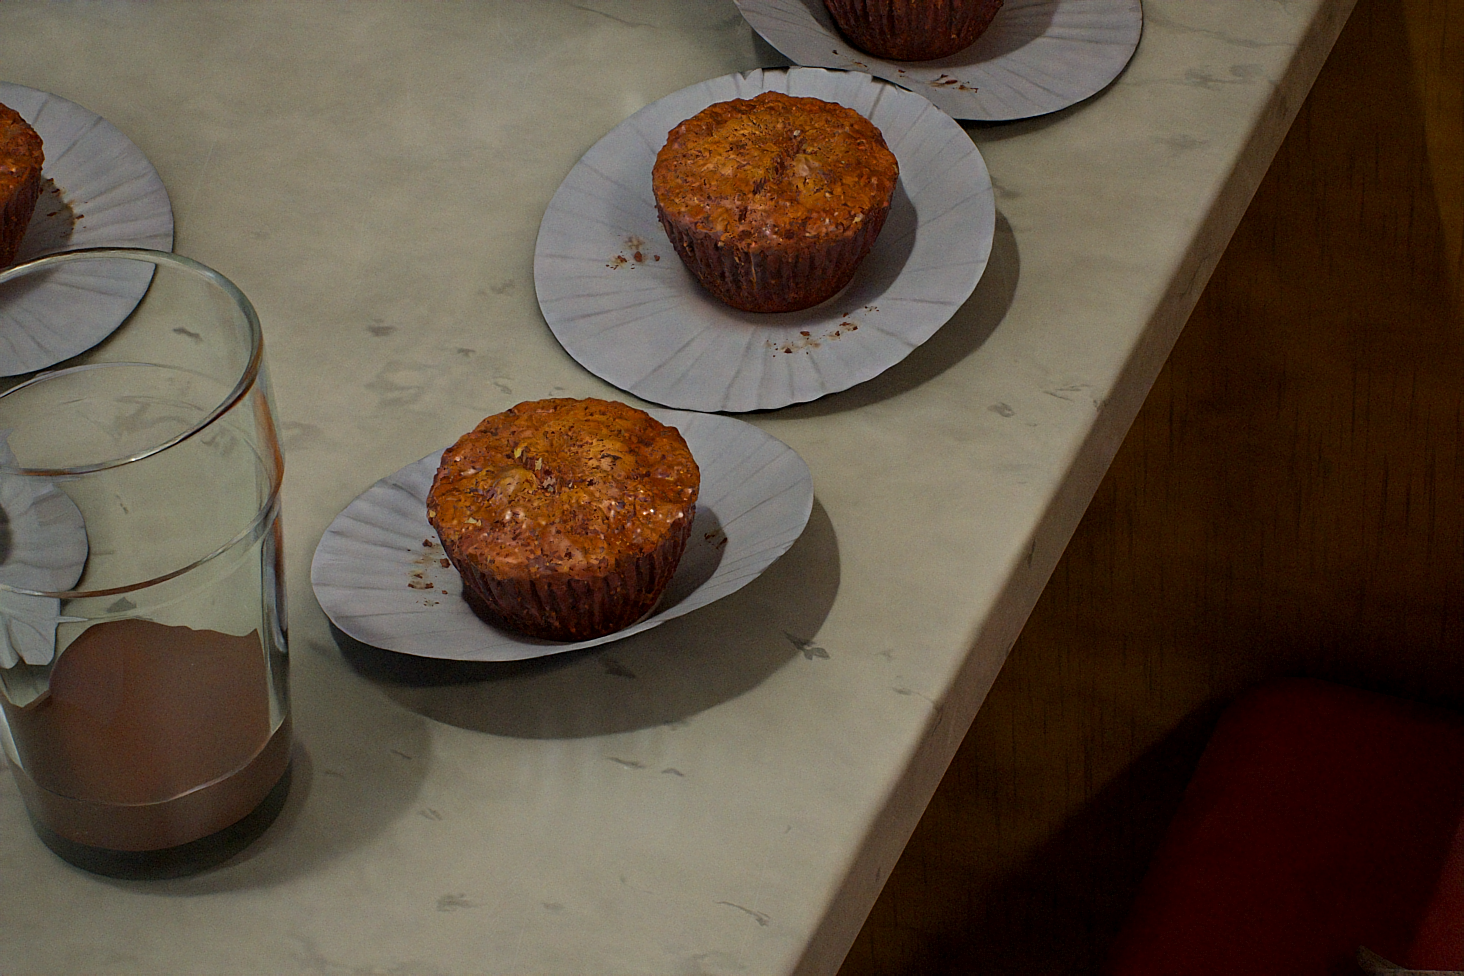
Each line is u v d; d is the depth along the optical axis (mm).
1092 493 1028
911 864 1518
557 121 1122
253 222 1094
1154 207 1079
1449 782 1321
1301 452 1332
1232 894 1289
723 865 904
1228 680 1404
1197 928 1279
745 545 961
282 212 1096
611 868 905
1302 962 1265
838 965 911
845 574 975
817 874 900
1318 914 1280
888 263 1056
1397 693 1378
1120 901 1488
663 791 922
